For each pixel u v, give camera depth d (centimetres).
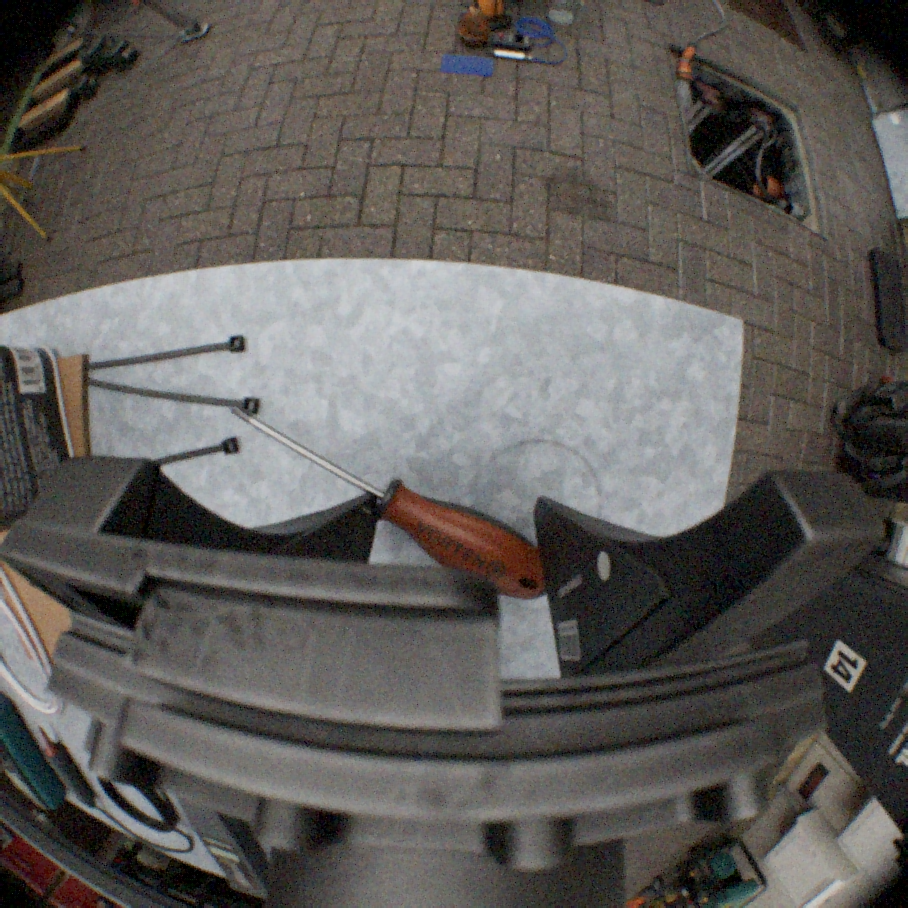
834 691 61.3
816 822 93.1
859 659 56.3
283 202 83.1
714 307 88.4
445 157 81.5
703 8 61.5
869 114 62.9
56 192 75.7
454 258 87.1
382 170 82.0
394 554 16.1
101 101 67.5
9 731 17.8
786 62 64.2
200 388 14.7
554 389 14.9
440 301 14.2
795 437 95.2
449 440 15.2
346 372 14.7
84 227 80.2
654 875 147.6
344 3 66.7
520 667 17.2
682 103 77.5
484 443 15.2
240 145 78.5
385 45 72.3
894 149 61.0
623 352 14.6
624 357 14.6
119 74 65.8
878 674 48.8
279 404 14.9
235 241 84.9
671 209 83.6
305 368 14.6
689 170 80.3
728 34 64.3
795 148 78.9
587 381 14.8
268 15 66.0
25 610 16.6
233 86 73.2
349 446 15.2
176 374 14.6
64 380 14.0
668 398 14.9
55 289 83.9
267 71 72.8
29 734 20.5
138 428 15.0
